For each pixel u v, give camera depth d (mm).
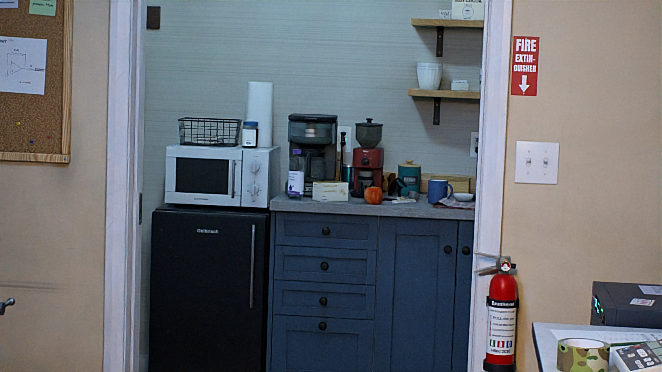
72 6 3686
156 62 5974
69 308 3784
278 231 5402
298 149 5406
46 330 3798
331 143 5679
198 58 5952
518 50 3577
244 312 5461
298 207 5343
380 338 5399
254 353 5473
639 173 3575
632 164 3575
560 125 3586
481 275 3638
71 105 3721
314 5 5873
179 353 5508
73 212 3755
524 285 3638
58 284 3780
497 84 3579
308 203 5337
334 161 5688
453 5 5685
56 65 3708
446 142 5868
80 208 3752
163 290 5489
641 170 3574
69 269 3773
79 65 3713
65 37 3691
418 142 5882
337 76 5892
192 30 5942
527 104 3590
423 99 5861
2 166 3765
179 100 5980
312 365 5449
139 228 3894
